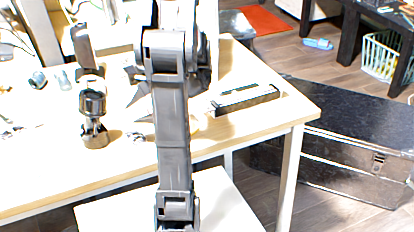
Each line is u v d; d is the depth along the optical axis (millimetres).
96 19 1376
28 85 1125
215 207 856
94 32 1301
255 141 1111
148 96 1117
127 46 1335
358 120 1786
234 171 2027
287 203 1389
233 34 2377
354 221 1820
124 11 1397
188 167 664
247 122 1053
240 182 1970
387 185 1788
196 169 1850
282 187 1348
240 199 877
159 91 598
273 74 1246
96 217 820
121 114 1048
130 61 1256
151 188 888
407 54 2396
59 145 932
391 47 3083
